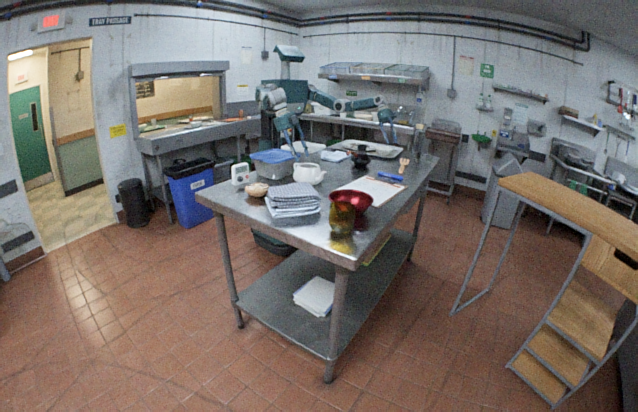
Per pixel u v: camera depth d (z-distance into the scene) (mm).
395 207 990
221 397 1011
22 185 1471
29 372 683
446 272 1951
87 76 2869
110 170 2303
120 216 2507
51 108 2505
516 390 894
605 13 906
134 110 2292
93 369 944
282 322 1229
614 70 1498
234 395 1033
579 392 670
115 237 2232
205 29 2719
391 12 3099
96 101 1958
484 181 3263
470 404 907
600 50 1548
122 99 2199
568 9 1345
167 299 1599
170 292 1667
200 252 2149
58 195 3125
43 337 975
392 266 1656
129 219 2380
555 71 2150
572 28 1709
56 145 2748
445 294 1718
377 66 3392
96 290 1534
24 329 940
